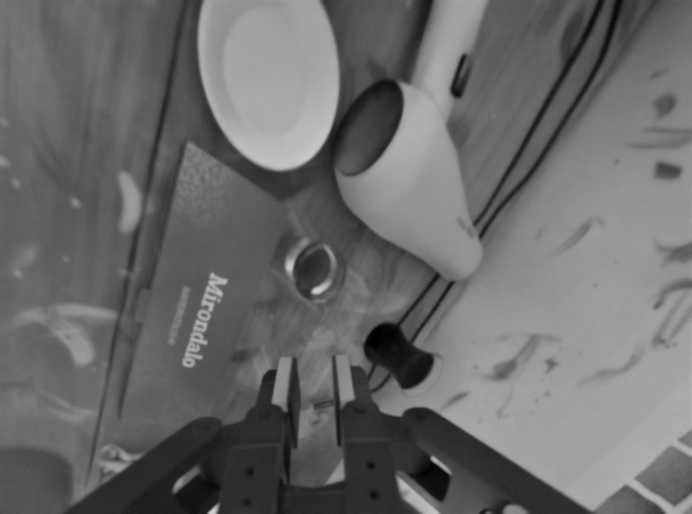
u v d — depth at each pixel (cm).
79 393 28.3
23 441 28.7
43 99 17.6
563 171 36.8
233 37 19.0
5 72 16.5
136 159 20.8
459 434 9.3
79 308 24.3
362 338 39.8
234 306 27.4
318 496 7.8
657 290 30.1
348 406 10.5
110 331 26.4
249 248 25.1
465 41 21.2
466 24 20.8
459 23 20.7
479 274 43.1
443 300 42.4
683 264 29.0
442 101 22.5
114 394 29.8
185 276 24.2
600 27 29.3
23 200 19.6
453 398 44.2
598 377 32.8
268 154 22.6
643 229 31.2
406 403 50.1
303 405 42.6
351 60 22.6
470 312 43.6
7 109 17.3
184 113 20.4
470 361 43.0
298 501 7.7
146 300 24.1
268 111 21.9
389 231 26.1
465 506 8.9
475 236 32.0
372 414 10.1
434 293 40.8
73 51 17.1
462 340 44.1
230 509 6.8
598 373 32.8
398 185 21.9
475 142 30.7
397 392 51.6
